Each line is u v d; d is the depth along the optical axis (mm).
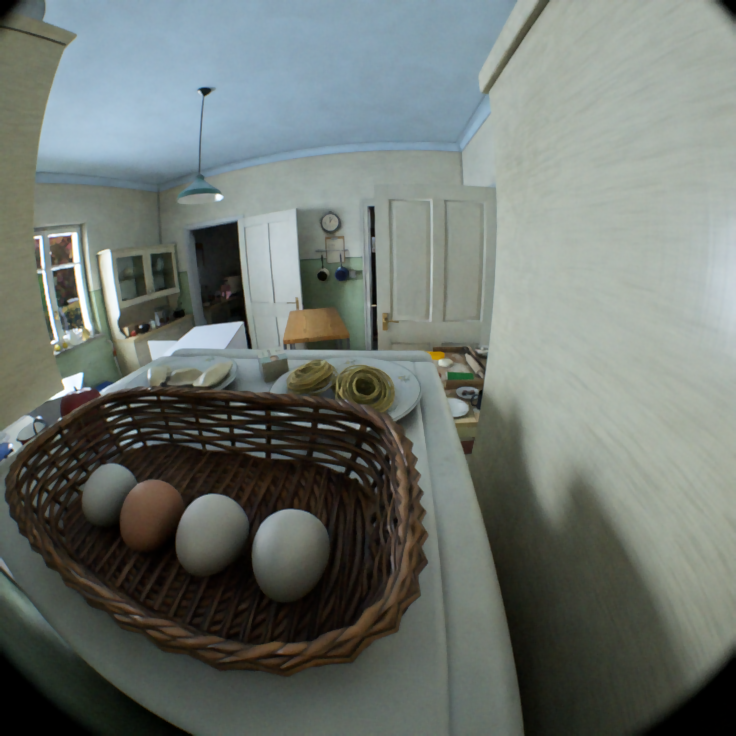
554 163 156
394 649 85
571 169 137
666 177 64
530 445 212
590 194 124
